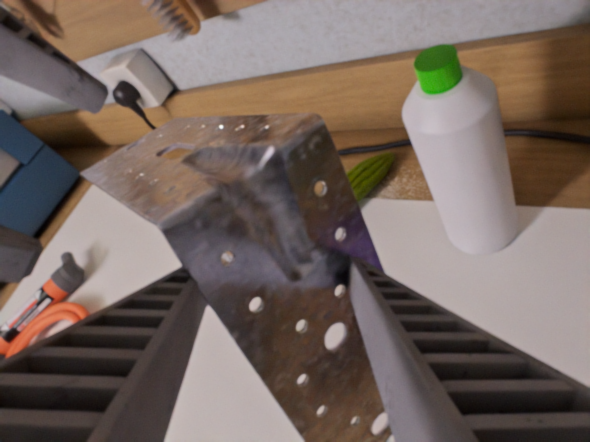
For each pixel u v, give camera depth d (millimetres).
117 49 663
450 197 328
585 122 413
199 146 168
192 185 129
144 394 74
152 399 79
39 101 947
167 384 91
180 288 119
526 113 438
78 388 70
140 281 602
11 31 152
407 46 451
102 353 81
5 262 98
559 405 75
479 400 74
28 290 742
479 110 267
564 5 353
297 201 140
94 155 960
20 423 60
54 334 87
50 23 643
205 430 413
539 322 329
